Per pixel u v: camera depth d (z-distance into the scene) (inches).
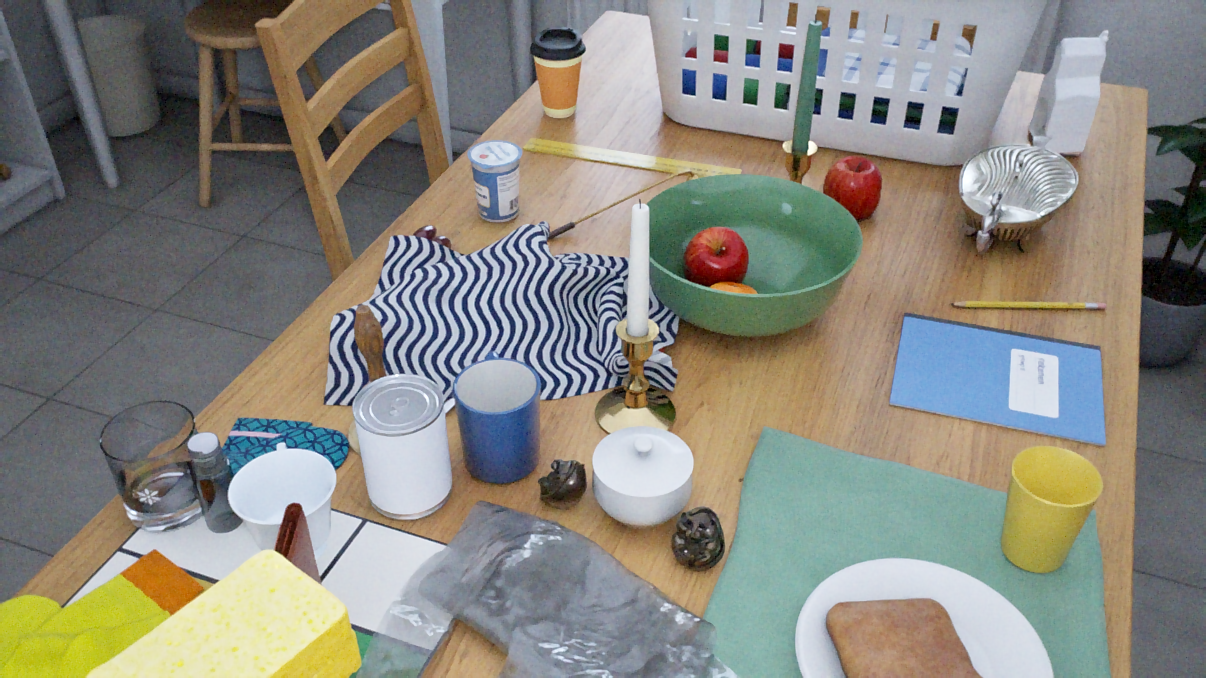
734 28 59.95
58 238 110.14
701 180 52.45
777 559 39.55
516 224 57.10
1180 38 90.75
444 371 47.62
